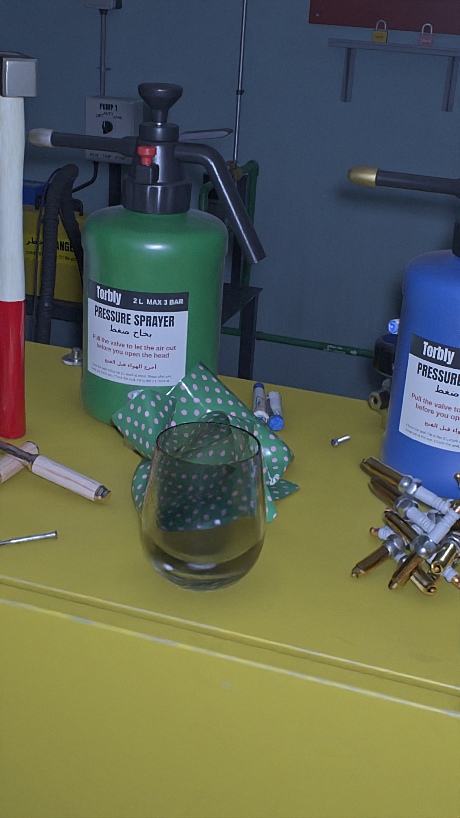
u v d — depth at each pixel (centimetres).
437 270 80.4
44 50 334.6
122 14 322.5
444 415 81.8
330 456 90.8
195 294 89.5
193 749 67.4
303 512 81.0
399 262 322.3
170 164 88.4
